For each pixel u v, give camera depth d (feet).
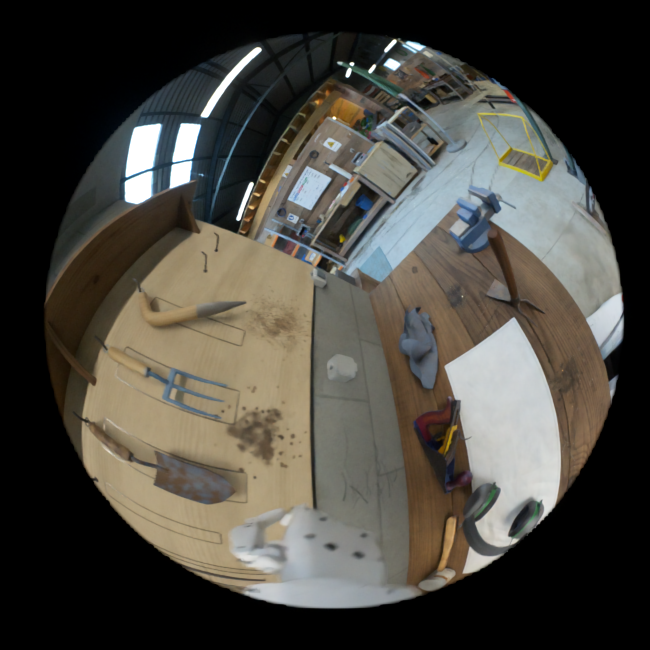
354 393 1.703
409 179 7.438
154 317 0.814
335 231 11.757
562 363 0.467
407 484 1.211
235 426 0.896
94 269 0.360
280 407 1.163
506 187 2.671
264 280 1.837
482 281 1.353
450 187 5.054
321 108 8.160
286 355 1.465
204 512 0.380
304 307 1.941
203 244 1.593
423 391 1.619
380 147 6.100
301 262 2.458
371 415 1.637
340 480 1.049
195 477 0.491
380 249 8.633
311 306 2.015
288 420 1.132
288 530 0.181
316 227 11.441
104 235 0.357
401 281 2.477
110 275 0.592
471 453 0.891
